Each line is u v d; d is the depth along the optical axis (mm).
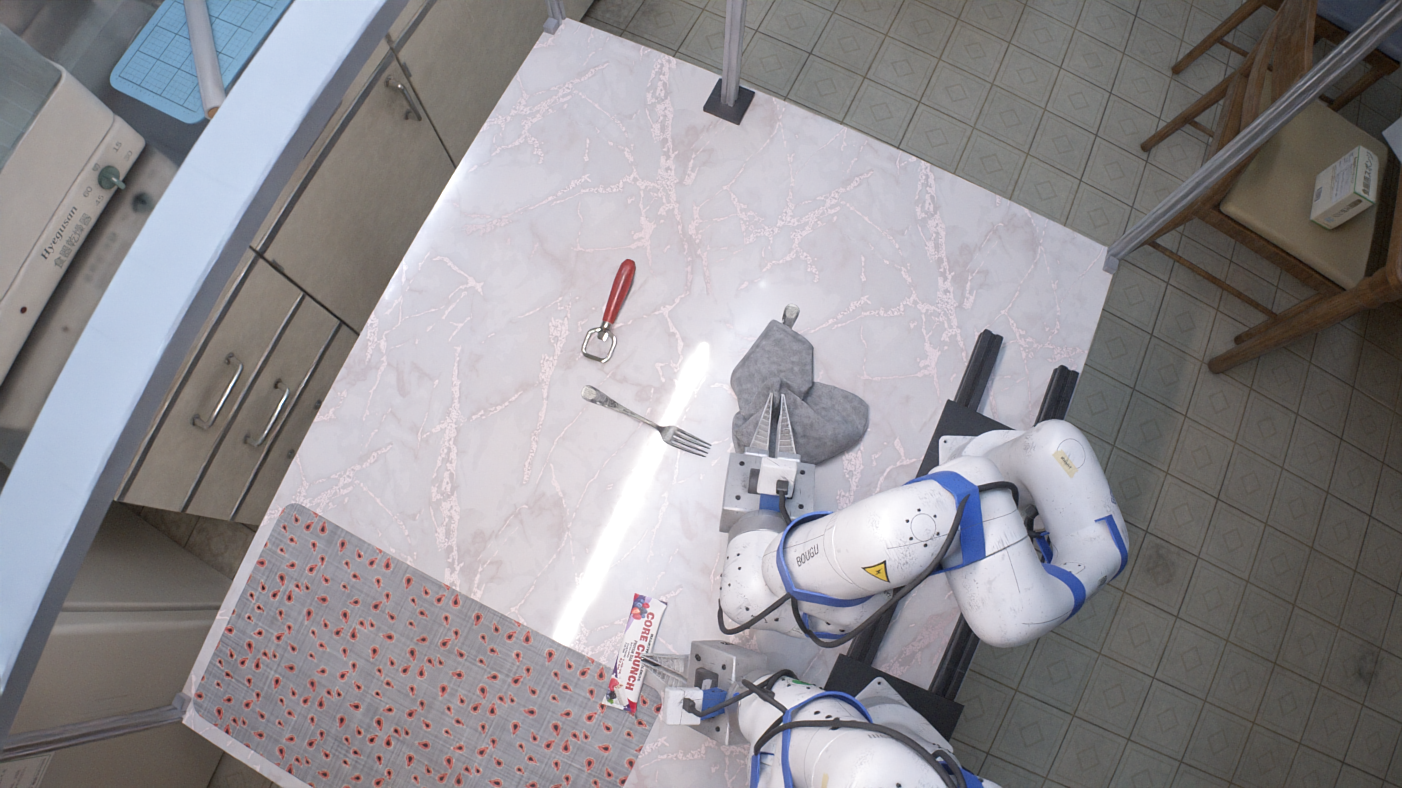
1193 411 1923
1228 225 1597
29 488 253
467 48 1607
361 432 1158
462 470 1149
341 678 1076
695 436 1156
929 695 1053
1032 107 2109
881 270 1228
